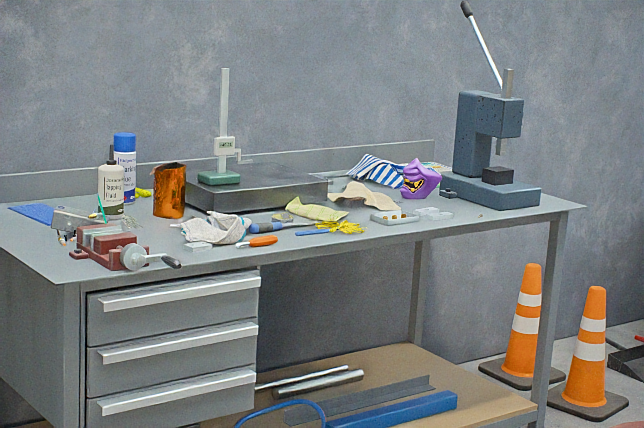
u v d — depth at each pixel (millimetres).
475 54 4208
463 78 4199
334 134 3893
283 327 3957
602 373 4171
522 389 4324
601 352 4148
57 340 2620
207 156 3603
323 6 3739
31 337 2871
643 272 5167
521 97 4411
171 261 2573
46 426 3331
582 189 4766
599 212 4871
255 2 3576
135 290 2657
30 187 3196
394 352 4091
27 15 3139
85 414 2711
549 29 4417
